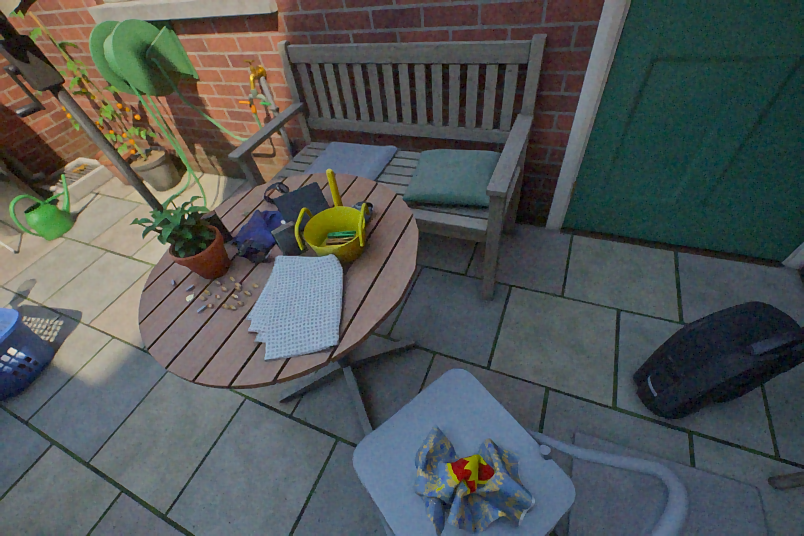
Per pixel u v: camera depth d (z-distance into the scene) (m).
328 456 1.226
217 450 1.289
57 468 1.326
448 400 0.841
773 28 0.991
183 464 1.273
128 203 2.544
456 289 1.627
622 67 1.192
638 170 1.433
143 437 1.360
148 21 1.808
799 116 1.116
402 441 0.795
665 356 1.057
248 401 1.400
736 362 0.871
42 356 1.630
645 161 1.396
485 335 1.450
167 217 0.734
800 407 1.128
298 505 1.138
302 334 0.685
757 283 1.439
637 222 1.598
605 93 1.268
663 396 1.047
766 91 1.096
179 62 1.876
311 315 0.706
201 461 1.273
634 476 1.058
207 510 1.164
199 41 1.793
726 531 0.950
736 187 1.339
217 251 0.793
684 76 1.152
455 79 1.377
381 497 0.728
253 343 0.705
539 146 1.510
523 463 0.734
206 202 2.281
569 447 0.667
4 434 1.450
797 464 1.035
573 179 1.562
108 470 1.295
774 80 1.070
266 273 0.833
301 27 1.527
